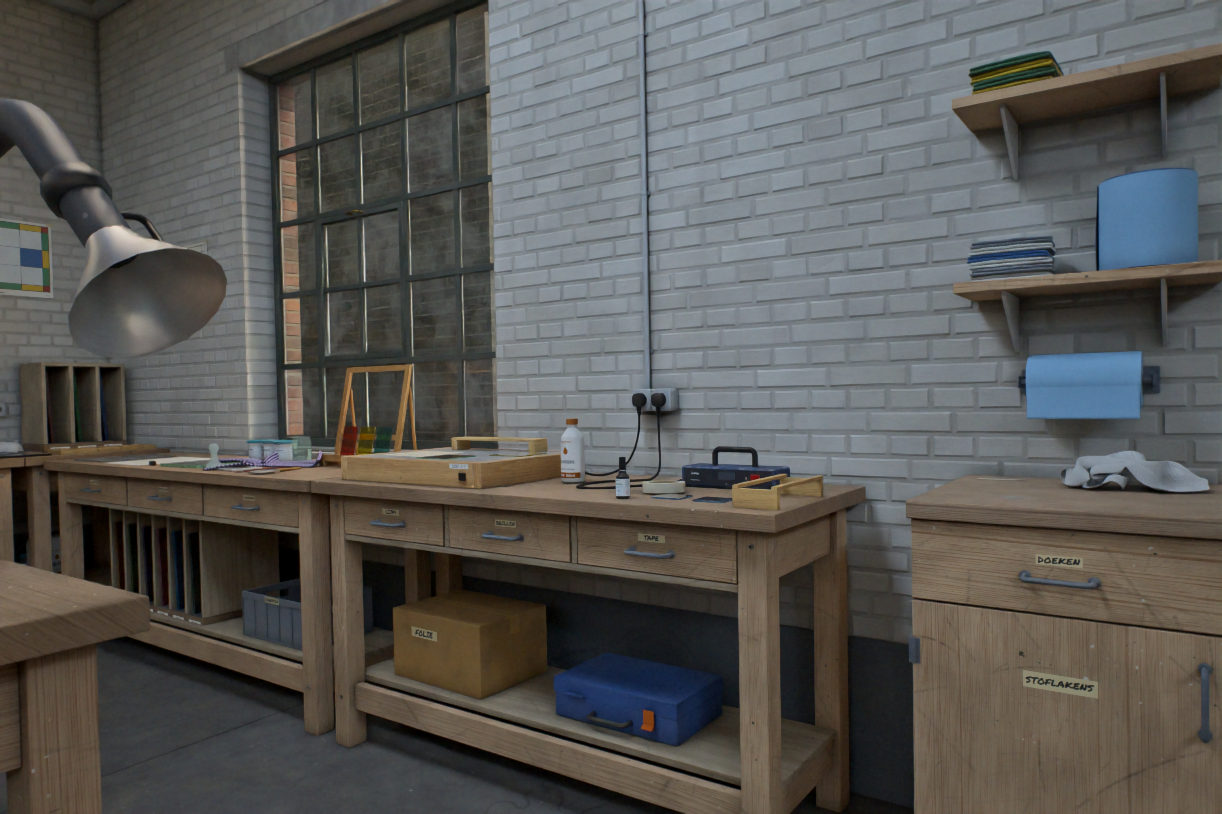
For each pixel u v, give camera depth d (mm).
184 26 4155
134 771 2506
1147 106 1855
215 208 4049
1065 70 1943
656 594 2644
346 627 2634
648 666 2385
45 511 3870
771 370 2394
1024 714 1525
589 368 2772
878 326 2212
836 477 2294
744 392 2446
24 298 4394
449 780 2408
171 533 3461
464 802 2276
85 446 4362
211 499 3073
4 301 4317
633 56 2631
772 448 2401
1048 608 1496
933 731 1619
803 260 2327
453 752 2597
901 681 2205
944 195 2106
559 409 2849
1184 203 1679
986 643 1559
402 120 3487
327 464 3220
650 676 2300
